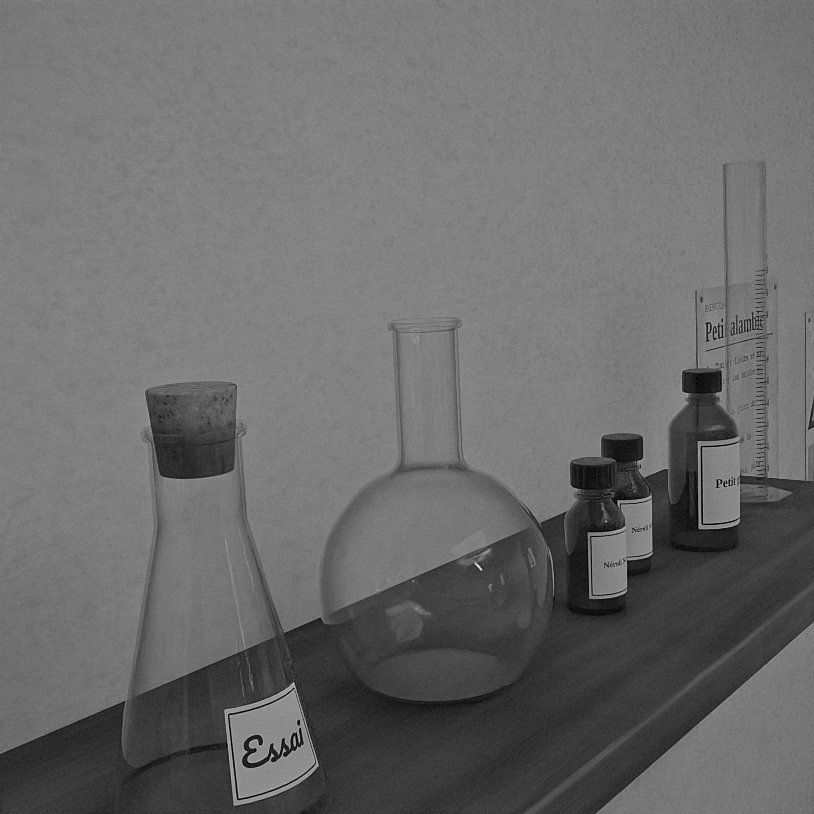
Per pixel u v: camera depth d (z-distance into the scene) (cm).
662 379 102.3
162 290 56.8
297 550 65.5
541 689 54.7
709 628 61.8
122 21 54.1
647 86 97.5
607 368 94.0
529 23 82.4
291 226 63.9
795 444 130.8
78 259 52.8
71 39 52.0
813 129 131.2
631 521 71.1
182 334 58.0
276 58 62.4
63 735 51.9
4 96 49.4
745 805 123.8
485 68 78.2
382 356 70.8
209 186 59.0
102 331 54.1
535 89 83.4
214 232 59.4
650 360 100.2
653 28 98.0
